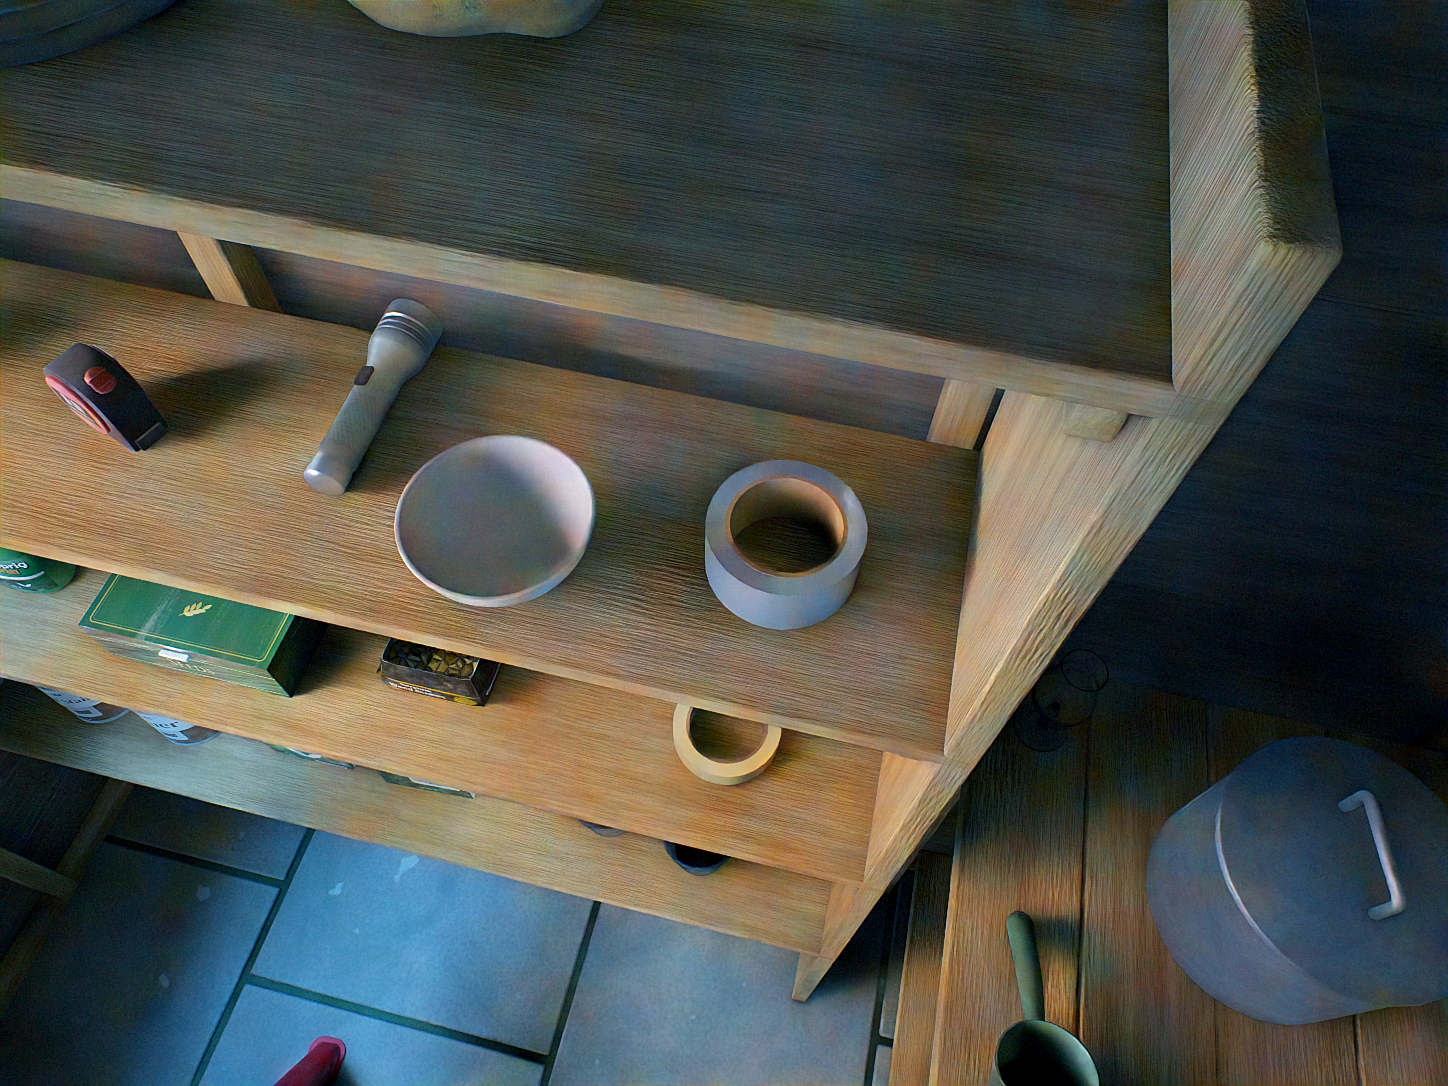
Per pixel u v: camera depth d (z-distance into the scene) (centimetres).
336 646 103.0
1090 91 40.6
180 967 159.6
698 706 64.5
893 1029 157.5
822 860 92.6
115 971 159.0
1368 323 61.4
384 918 164.3
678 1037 156.0
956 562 69.4
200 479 71.5
